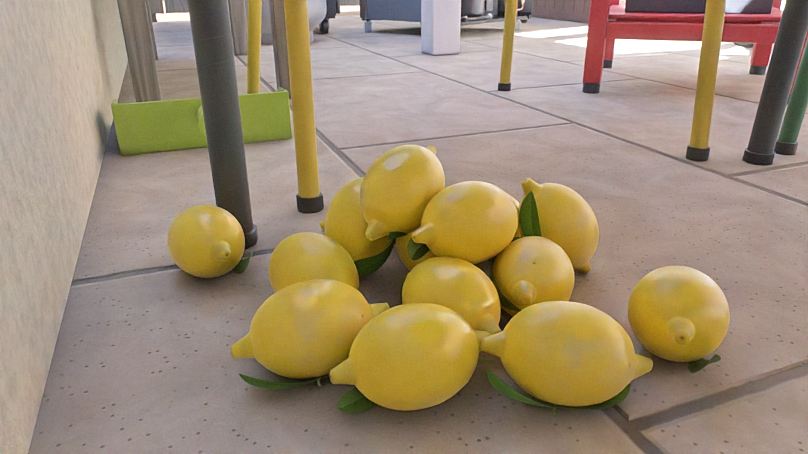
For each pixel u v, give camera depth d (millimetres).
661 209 620
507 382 362
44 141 470
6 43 403
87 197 631
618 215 606
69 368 379
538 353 315
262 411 340
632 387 356
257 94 857
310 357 339
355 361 318
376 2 2361
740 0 1109
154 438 321
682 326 335
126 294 465
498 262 413
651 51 1811
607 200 646
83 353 393
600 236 559
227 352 393
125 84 1352
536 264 393
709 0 716
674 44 1974
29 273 368
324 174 737
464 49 1899
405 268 502
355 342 325
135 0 1021
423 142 871
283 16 1117
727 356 384
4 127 366
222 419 334
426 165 424
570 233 448
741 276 484
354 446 314
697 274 363
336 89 1271
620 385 321
